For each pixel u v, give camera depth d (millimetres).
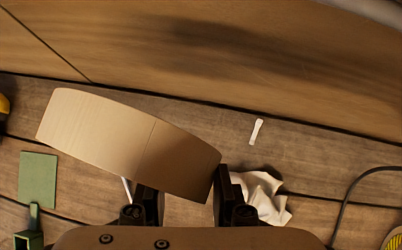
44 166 525
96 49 353
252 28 236
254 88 406
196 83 437
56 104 145
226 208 146
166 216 522
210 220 521
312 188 526
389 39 189
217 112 539
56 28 294
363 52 225
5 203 521
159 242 97
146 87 517
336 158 531
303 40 236
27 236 462
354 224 519
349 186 526
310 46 243
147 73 428
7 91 544
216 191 165
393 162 530
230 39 267
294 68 303
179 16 238
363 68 255
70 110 138
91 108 135
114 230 102
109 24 273
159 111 539
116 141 133
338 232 518
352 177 528
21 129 536
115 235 100
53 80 547
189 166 149
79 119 135
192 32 266
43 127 147
